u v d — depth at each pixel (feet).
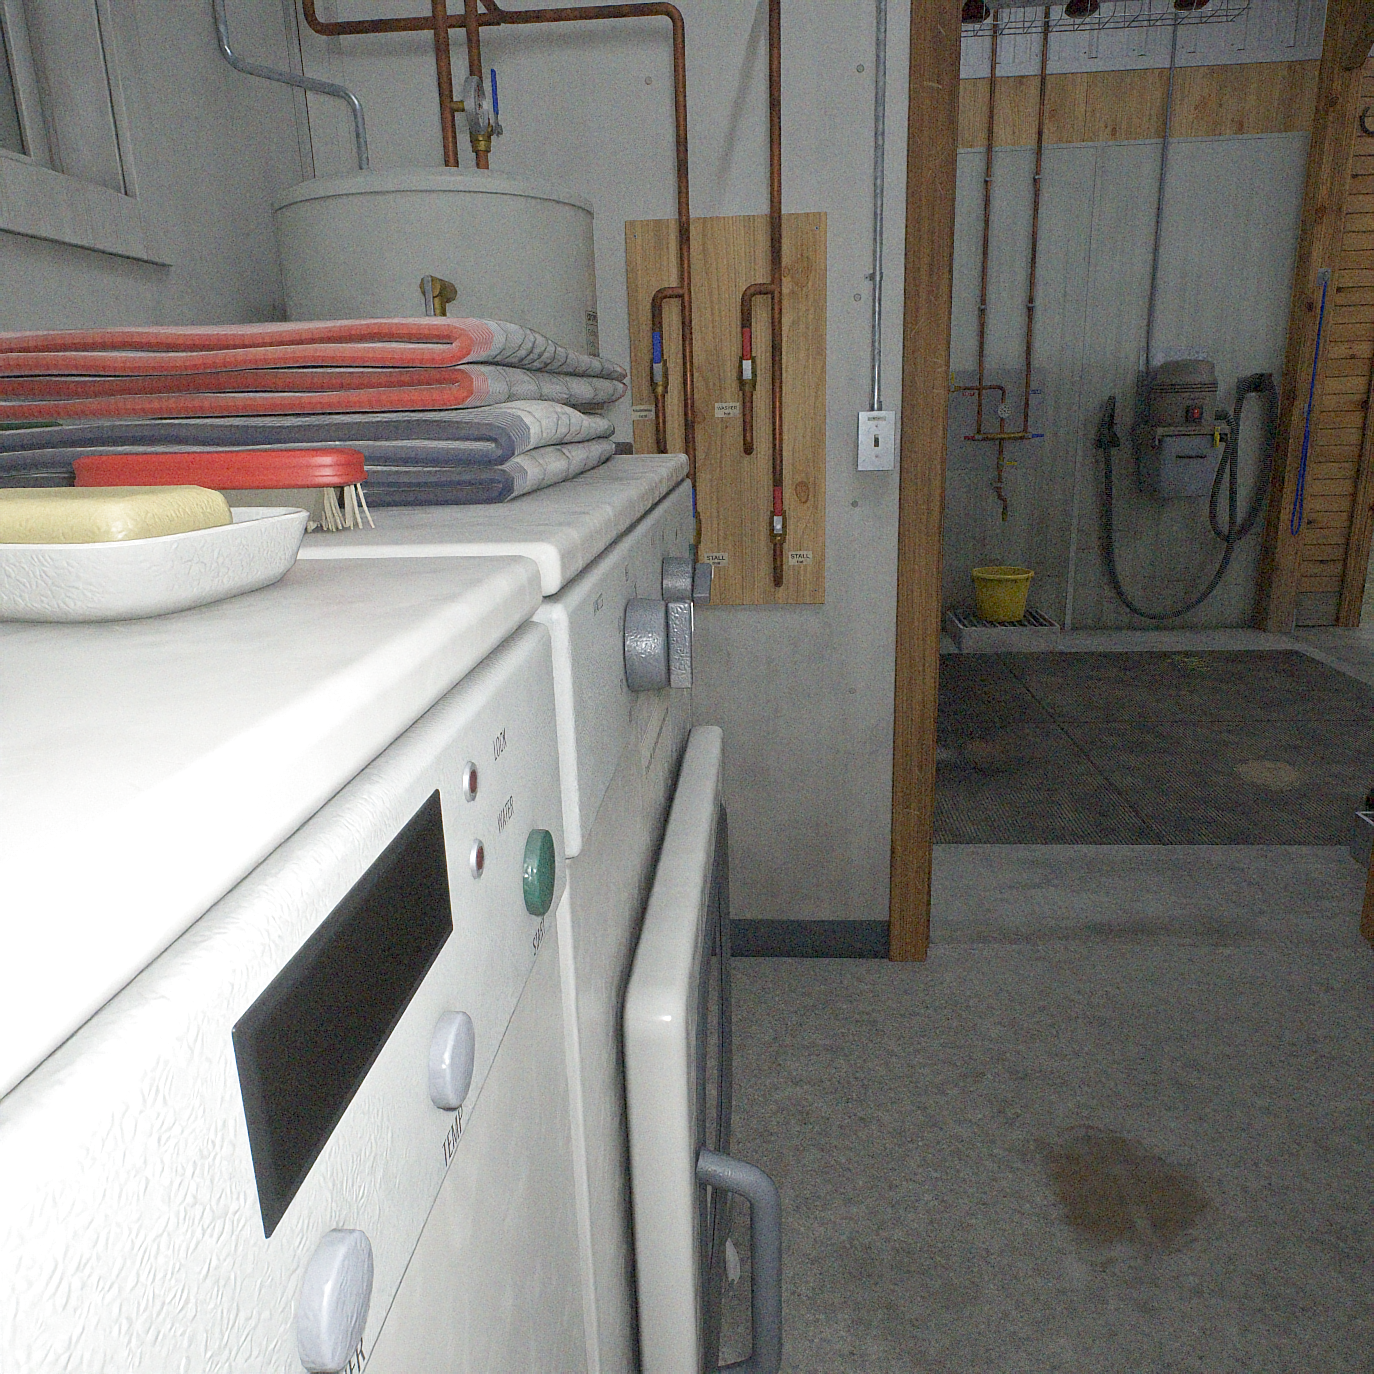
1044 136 17.061
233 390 1.887
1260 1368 4.688
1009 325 17.850
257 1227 0.531
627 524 1.980
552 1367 1.315
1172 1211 5.590
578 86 6.719
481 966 0.941
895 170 6.708
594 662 1.552
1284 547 18.052
